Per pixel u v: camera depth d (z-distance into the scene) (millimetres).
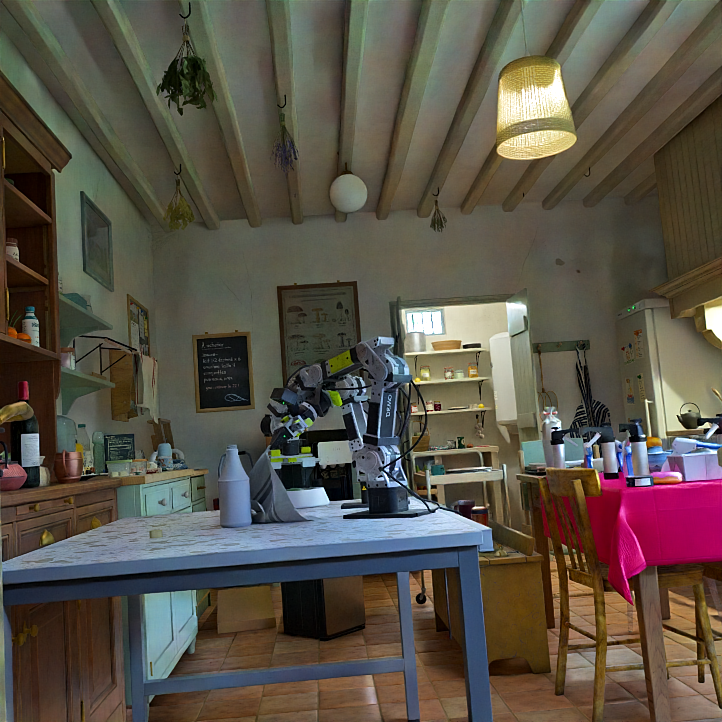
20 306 2966
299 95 4361
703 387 5766
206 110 4462
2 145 2519
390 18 3643
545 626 3218
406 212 6633
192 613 3922
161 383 6383
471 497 8023
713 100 4847
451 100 4570
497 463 7695
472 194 6149
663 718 2502
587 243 6673
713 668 2671
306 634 4089
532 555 3250
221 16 3523
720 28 3811
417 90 4232
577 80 4431
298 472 4166
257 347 6450
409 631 2749
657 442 3440
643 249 6689
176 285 6477
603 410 6442
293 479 4190
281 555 1553
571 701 2851
